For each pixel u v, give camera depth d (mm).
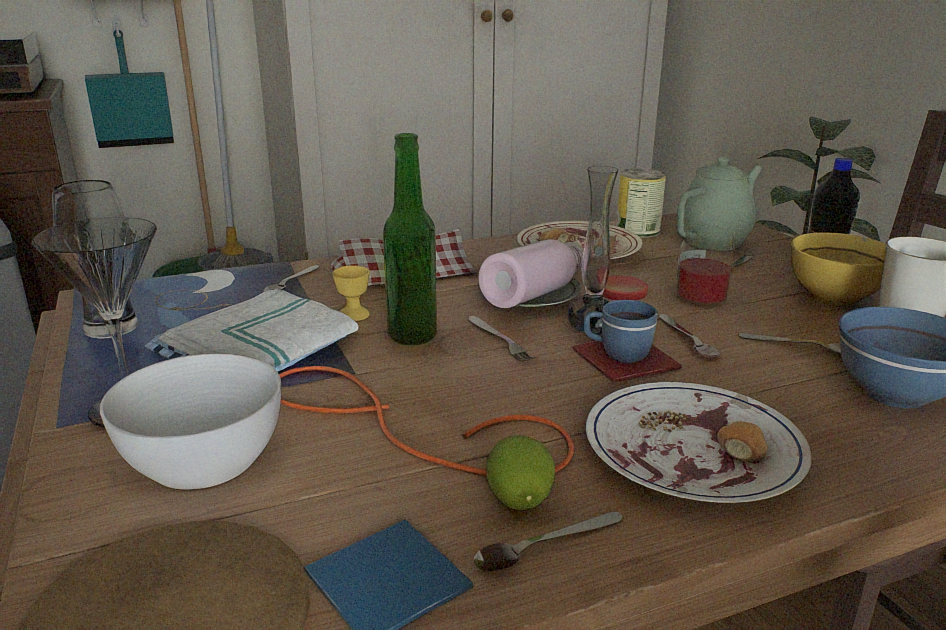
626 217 1308
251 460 672
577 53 2393
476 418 775
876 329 858
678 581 573
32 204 2083
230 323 925
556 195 2556
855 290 1004
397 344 929
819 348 924
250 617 521
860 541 741
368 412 784
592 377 855
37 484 671
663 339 945
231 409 744
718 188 1211
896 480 682
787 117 2164
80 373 856
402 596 546
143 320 987
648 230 1307
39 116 2006
